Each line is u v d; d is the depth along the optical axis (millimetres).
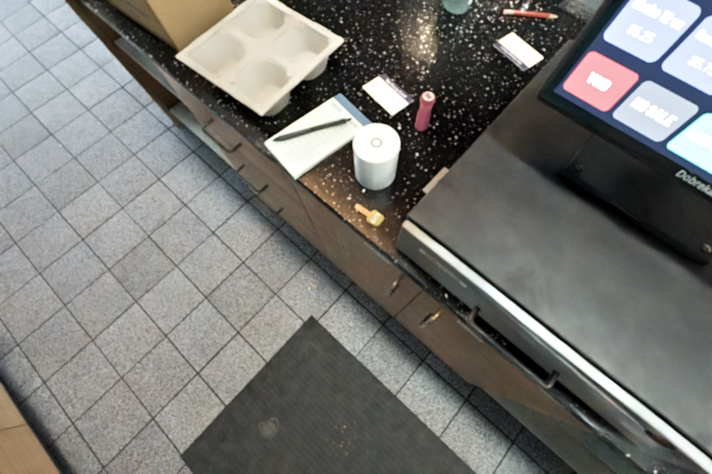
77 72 1614
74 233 1317
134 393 1112
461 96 557
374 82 568
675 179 284
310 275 1247
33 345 1169
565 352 319
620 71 267
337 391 1104
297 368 1131
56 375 1133
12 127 1502
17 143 1471
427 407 1086
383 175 457
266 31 613
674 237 345
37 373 1138
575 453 936
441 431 1062
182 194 1373
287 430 1064
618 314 328
